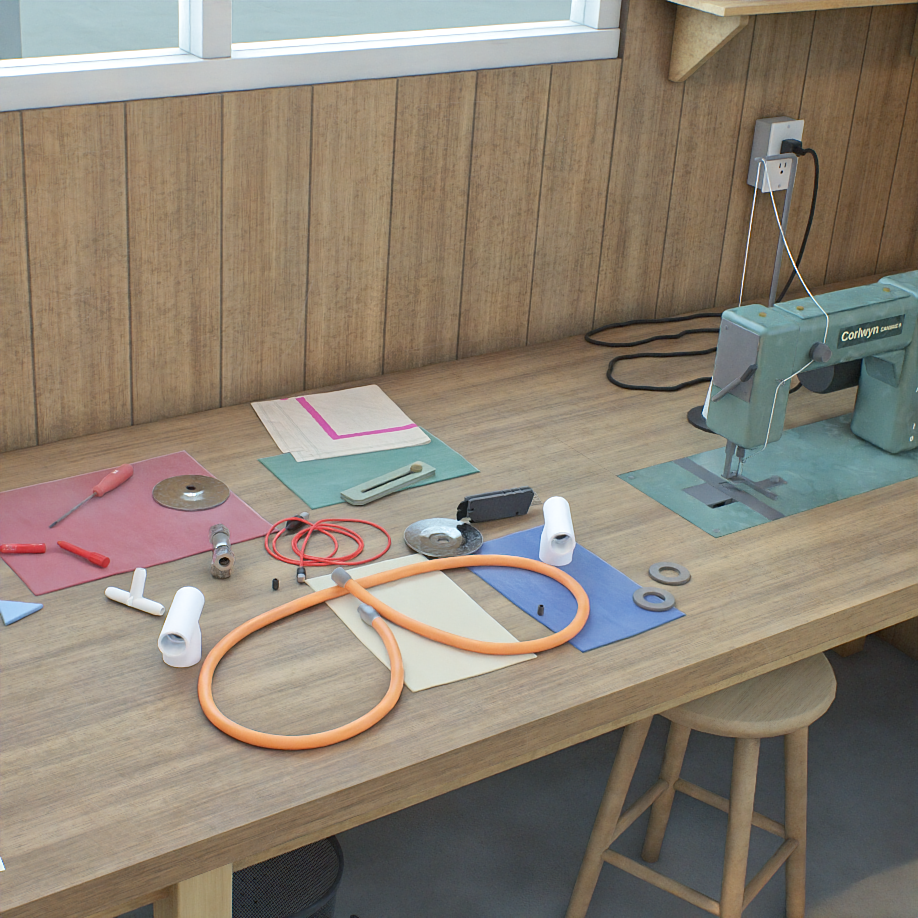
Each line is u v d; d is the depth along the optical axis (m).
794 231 2.961
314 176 2.326
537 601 1.933
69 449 2.213
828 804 2.931
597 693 1.769
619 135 2.626
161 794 1.564
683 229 2.795
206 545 1.999
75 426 2.264
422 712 1.715
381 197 2.407
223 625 1.841
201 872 1.524
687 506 2.184
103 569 1.931
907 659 3.391
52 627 1.814
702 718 2.242
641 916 2.633
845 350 2.216
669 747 2.602
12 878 1.444
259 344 2.387
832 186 2.971
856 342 2.222
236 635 1.802
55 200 2.114
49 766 1.591
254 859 1.658
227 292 2.319
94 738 1.636
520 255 2.607
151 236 2.214
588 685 1.782
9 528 2.004
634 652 1.848
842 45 2.839
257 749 1.638
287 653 1.798
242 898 2.608
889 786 2.992
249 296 2.343
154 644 1.797
